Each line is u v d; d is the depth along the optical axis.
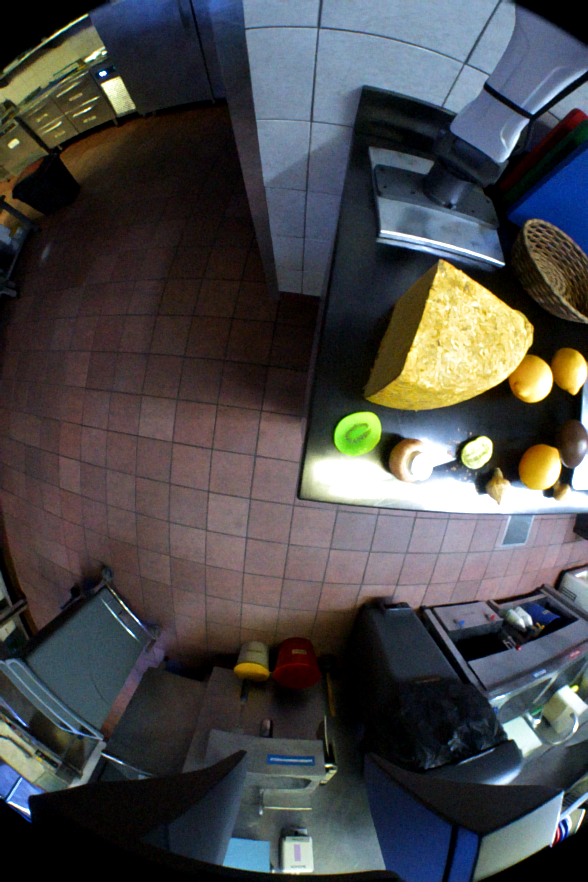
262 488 1.226
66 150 0.899
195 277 1.139
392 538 1.274
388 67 0.120
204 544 1.232
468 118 0.100
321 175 0.406
